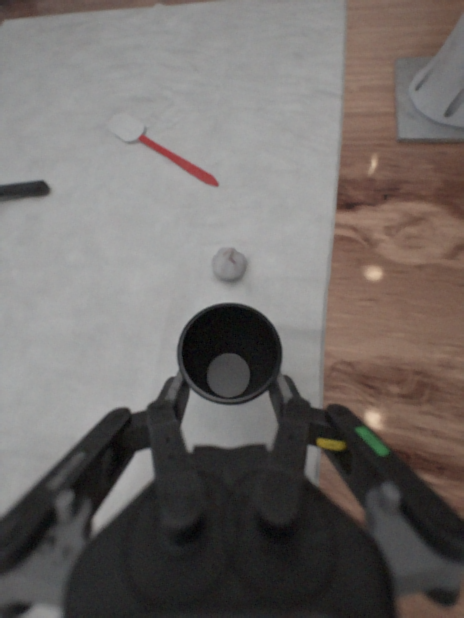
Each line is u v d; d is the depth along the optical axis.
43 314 0.369
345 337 0.303
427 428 0.265
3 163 0.480
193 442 0.291
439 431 0.263
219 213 0.380
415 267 0.317
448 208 0.334
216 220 0.377
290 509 0.059
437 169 0.353
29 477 0.302
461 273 0.307
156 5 0.561
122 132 0.448
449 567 0.060
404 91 0.388
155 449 0.081
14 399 0.337
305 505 0.068
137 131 0.444
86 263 0.385
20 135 0.498
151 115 0.464
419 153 0.364
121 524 0.063
